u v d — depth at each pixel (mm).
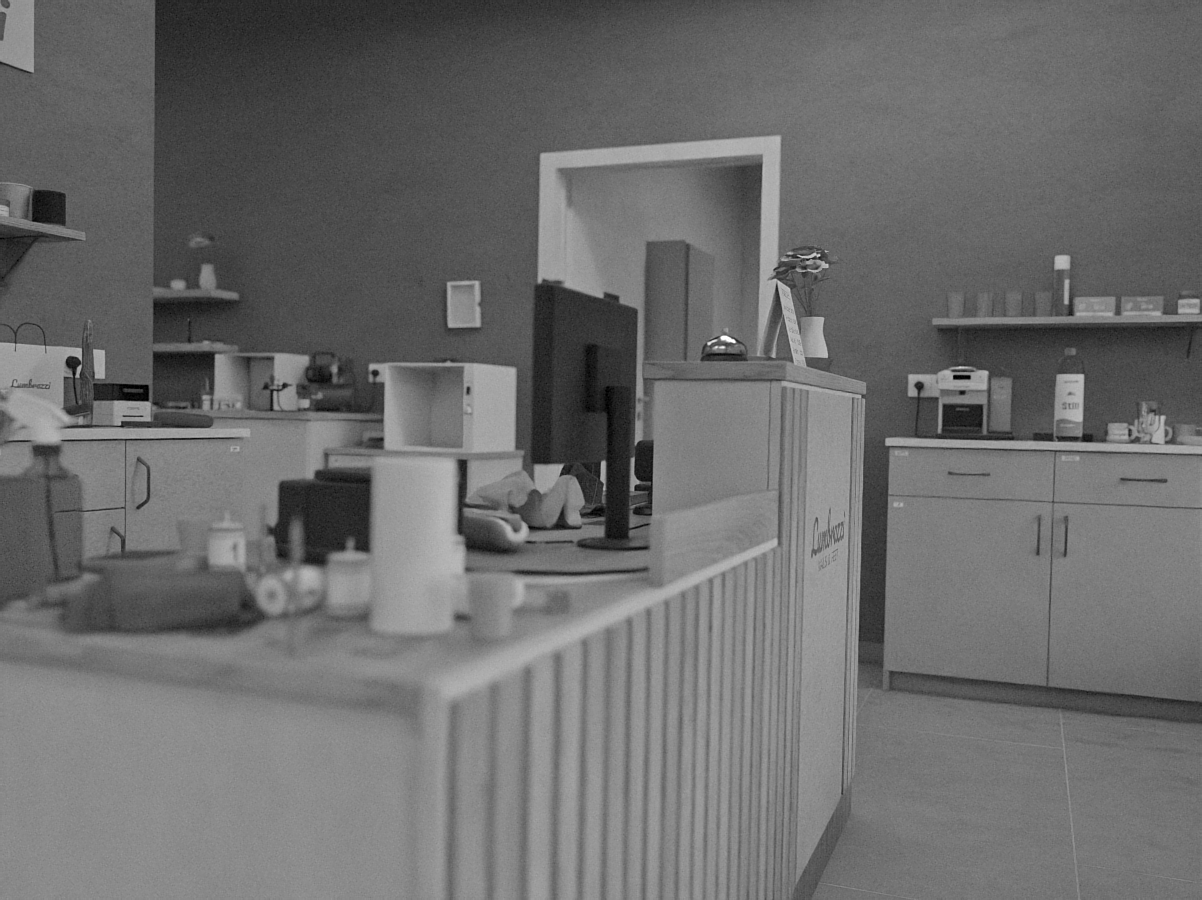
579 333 1564
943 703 3724
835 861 2366
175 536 2918
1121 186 3946
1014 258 4082
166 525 2887
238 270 5386
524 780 896
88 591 983
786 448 1793
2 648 931
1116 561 3570
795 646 1916
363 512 1332
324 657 854
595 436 1634
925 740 3284
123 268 3301
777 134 4397
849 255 4303
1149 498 3530
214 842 868
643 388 5845
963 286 4151
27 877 943
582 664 1007
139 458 2781
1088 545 3600
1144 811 2713
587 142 4697
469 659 858
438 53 4951
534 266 4801
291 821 840
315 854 833
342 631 953
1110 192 3959
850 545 2477
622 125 4637
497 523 1511
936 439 3773
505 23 4826
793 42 4365
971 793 2820
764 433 1803
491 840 840
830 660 2284
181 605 953
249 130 5343
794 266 2557
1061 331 4029
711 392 1835
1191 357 3876
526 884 897
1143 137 3916
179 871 882
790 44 4369
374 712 811
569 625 1008
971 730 3402
